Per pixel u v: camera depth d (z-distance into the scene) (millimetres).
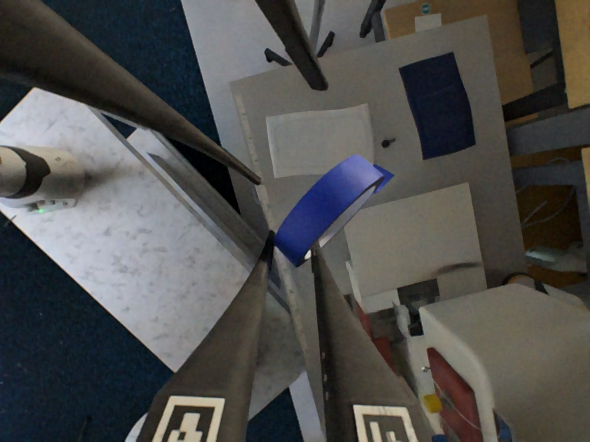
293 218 155
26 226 699
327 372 98
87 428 1395
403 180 529
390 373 94
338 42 1213
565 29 398
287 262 542
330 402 89
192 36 1198
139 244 710
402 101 512
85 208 697
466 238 443
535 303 313
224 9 1188
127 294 724
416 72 506
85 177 688
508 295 343
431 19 1021
